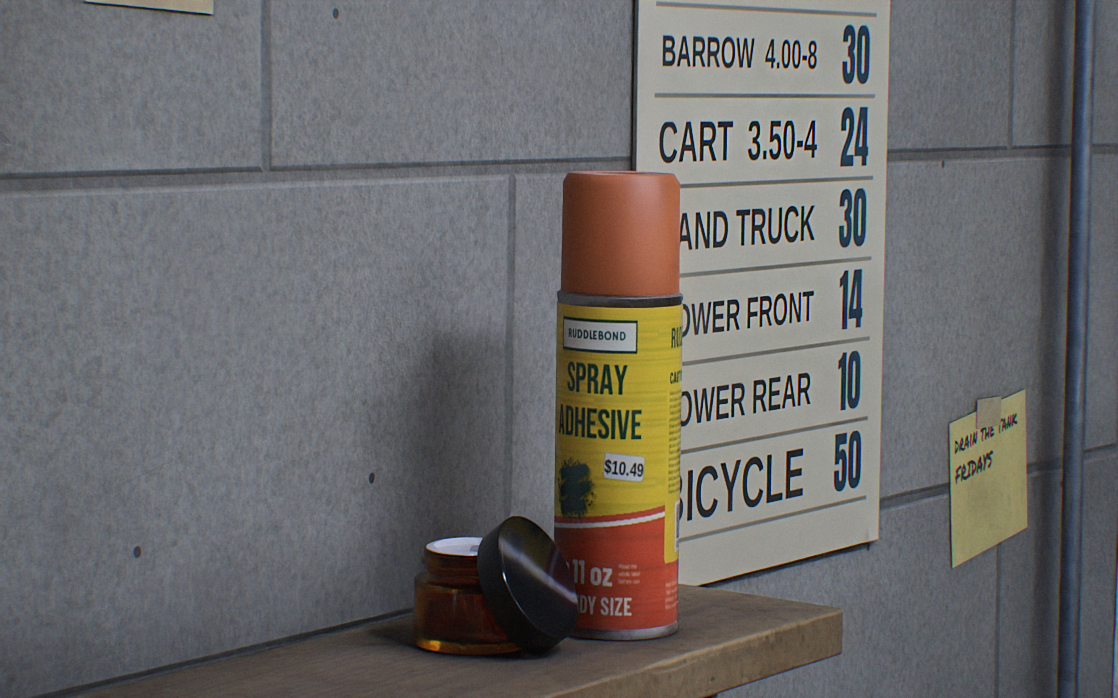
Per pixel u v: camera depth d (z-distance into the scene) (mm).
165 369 1312
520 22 1524
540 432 1560
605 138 1597
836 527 1830
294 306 1384
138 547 1303
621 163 1611
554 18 1550
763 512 1753
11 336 1231
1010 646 2060
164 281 1308
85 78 1259
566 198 1419
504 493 1536
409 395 1463
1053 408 2097
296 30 1374
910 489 1920
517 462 1544
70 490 1265
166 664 1323
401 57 1442
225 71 1334
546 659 1366
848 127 1814
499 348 1525
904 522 1915
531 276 1546
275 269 1371
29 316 1239
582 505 1413
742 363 1723
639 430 1406
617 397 1403
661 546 1418
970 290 1976
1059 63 2074
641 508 1410
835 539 1830
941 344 1945
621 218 1399
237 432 1355
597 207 1401
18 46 1225
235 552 1359
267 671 1328
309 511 1402
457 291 1492
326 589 1416
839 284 1816
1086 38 2040
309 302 1393
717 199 1690
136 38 1284
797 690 1809
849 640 1861
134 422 1297
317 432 1404
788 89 1750
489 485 1524
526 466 1551
